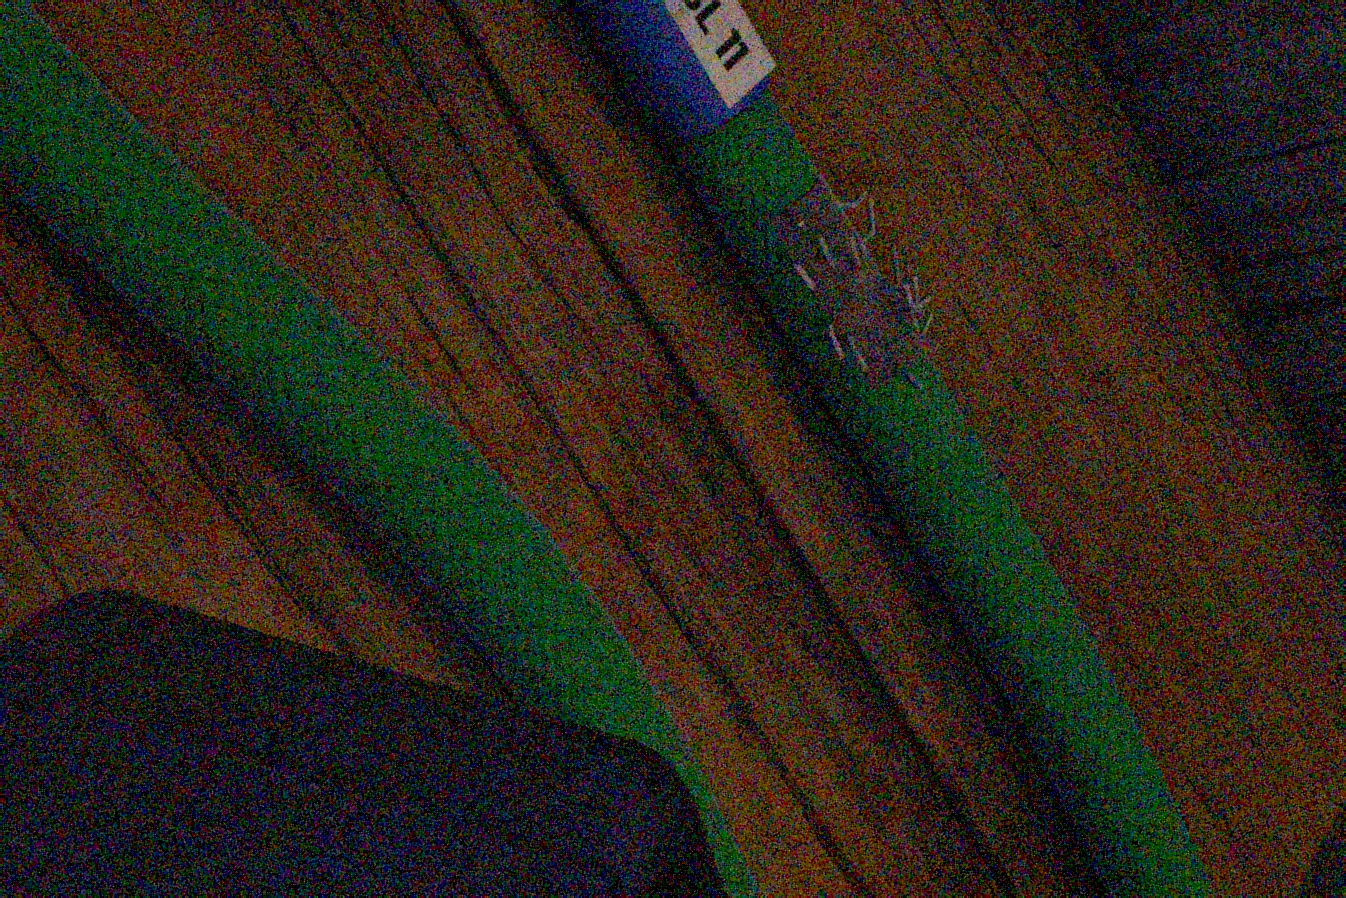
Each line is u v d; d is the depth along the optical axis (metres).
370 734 0.078
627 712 0.483
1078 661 0.560
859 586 0.553
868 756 0.549
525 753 0.077
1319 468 0.659
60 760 0.077
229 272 0.441
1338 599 0.657
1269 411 0.648
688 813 0.075
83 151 0.427
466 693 0.080
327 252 0.479
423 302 0.491
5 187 0.440
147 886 0.073
